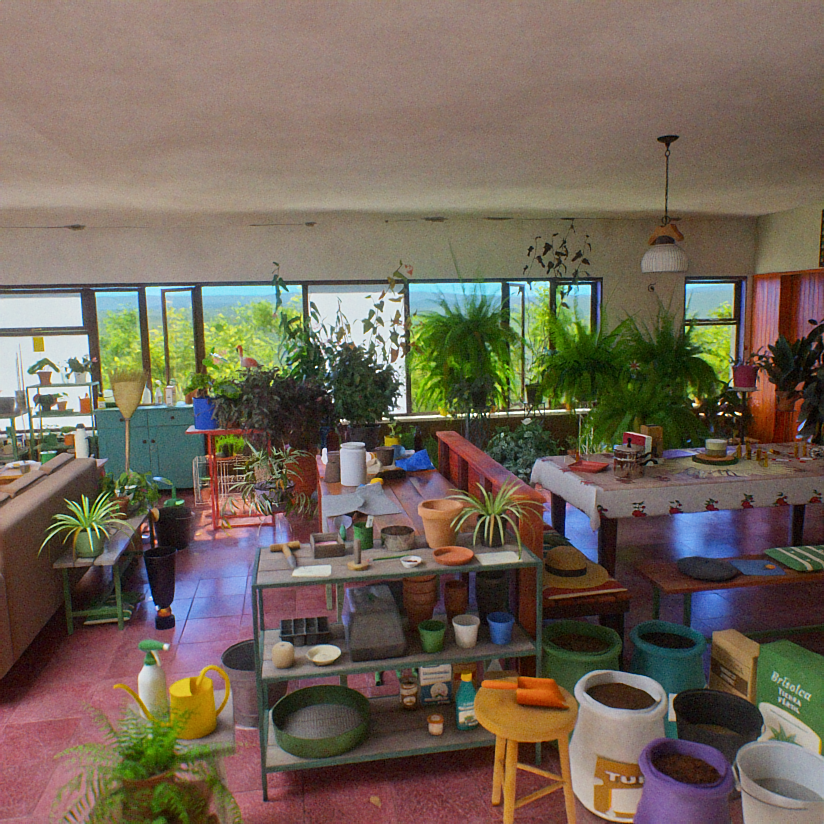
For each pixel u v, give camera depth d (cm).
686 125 390.5
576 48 274.1
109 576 450.2
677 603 390.1
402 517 310.4
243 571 454.9
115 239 663.7
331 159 458.5
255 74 296.0
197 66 284.9
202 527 554.1
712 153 461.0
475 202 645.1
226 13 236.0
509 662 304.0
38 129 370.1
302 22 244.9
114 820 155.1
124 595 403.0
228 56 274.9
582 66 294.3
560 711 207.6
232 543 512.8
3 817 229.4
